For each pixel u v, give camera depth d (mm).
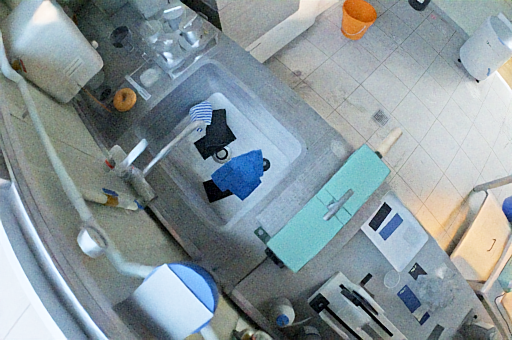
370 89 1895
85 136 856
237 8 1229
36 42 545
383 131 1826
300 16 1732
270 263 881
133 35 1099
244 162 1158
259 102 993
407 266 848
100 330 271
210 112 1204
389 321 770
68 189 423
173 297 368
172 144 785
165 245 777
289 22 1701
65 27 594
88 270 355
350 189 546
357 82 1911
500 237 1439
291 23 1731
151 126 1092
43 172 430
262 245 895
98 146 830
